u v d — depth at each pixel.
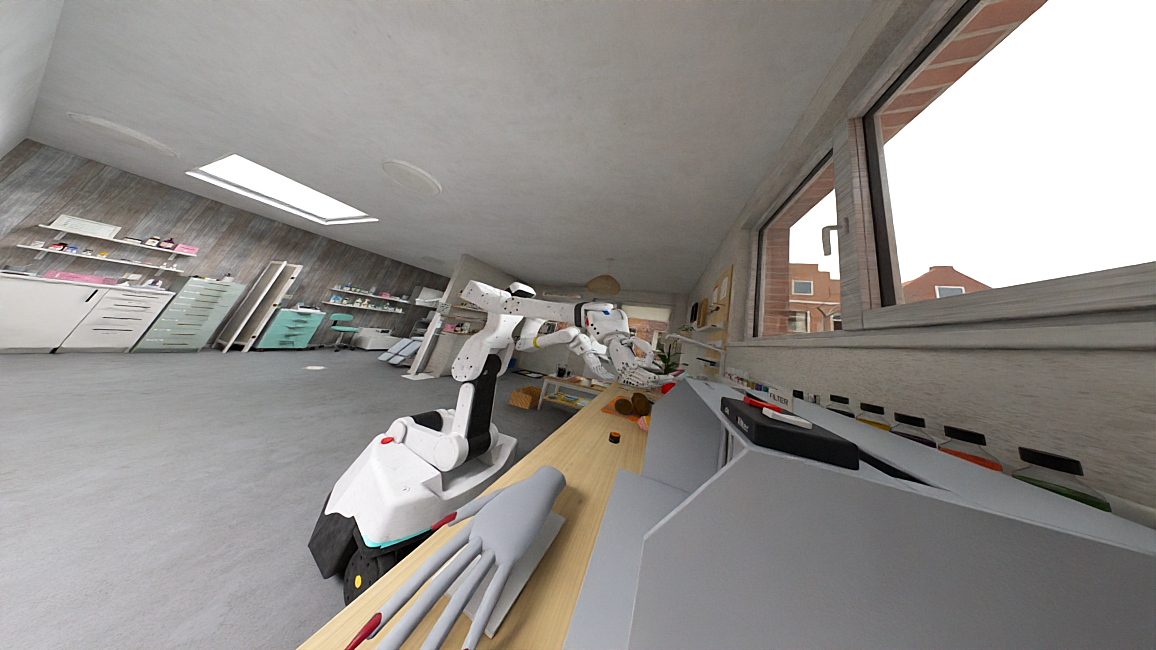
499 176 1.511
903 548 0.119
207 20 0.852
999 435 0.260
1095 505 0.175
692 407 0.474
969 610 0.107
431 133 1.233
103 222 2.216
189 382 1.786
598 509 0.364
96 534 0.691
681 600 0.137
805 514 0.134
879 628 0.113
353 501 0.727
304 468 1.074
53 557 0.623
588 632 0.206
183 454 1.052
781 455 0.148
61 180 2.041
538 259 3.194
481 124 1.131
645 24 0.693
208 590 0.603
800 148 0.865
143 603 0.562
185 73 1.087
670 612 0.137
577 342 0.984
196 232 2.654
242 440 1.206
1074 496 0.180
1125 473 0.189
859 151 0.636
